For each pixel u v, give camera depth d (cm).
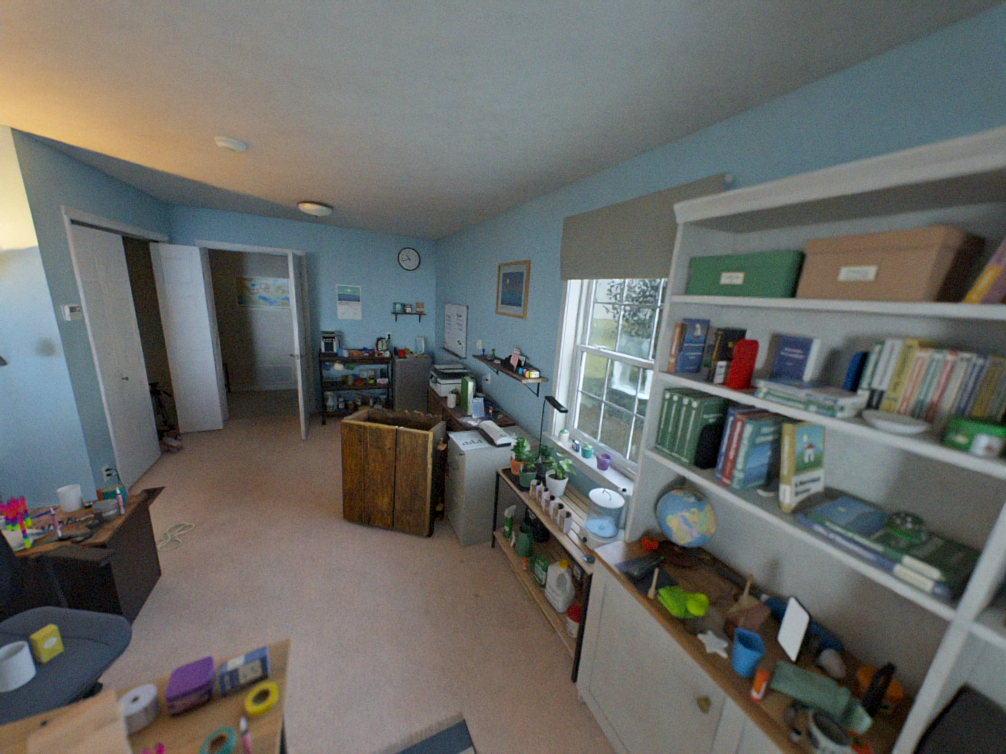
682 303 125.7
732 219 108.6
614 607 134.7
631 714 129.0
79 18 104.2
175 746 77.7
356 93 133.4
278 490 304.8
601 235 188.7
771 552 123.0
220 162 226.9
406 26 97.5
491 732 147.1
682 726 109.3
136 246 372.6
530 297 269.7
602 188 194.1
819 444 102.8
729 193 100.0
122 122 176.0
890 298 77.3
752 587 127.4
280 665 95.3
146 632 177.8
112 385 275.5
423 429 266.6
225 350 540.1
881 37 89.9
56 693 112.5
